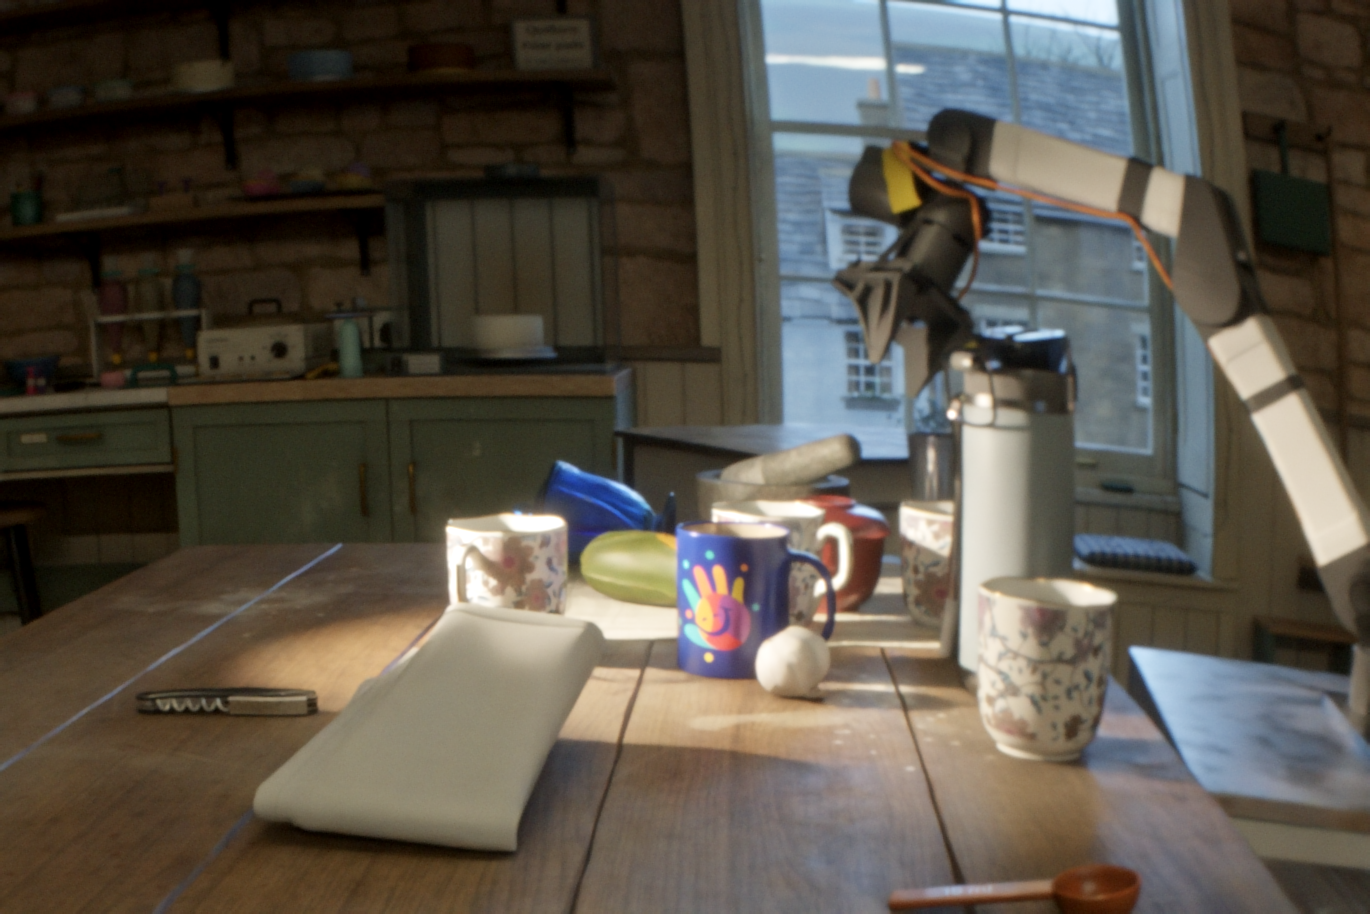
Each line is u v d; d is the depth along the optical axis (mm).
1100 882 674
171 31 3679
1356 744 1030
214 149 3774
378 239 3779
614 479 3193
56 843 833
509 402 3187
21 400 3417
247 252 3865
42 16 3532
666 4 3369
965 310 1172
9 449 3485
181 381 3350
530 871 762
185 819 859
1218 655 3535
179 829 844
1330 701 1116
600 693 1074
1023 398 943
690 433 2122
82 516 4173
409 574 1535
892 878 733
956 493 1115
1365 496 3282
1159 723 1124
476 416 3214
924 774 886
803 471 1392
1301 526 3370
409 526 3334
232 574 1583
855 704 1031
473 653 917
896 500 1908
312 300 3877
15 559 3753
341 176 3527
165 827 848
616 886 739
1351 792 924
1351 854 905
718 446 1943
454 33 3528
